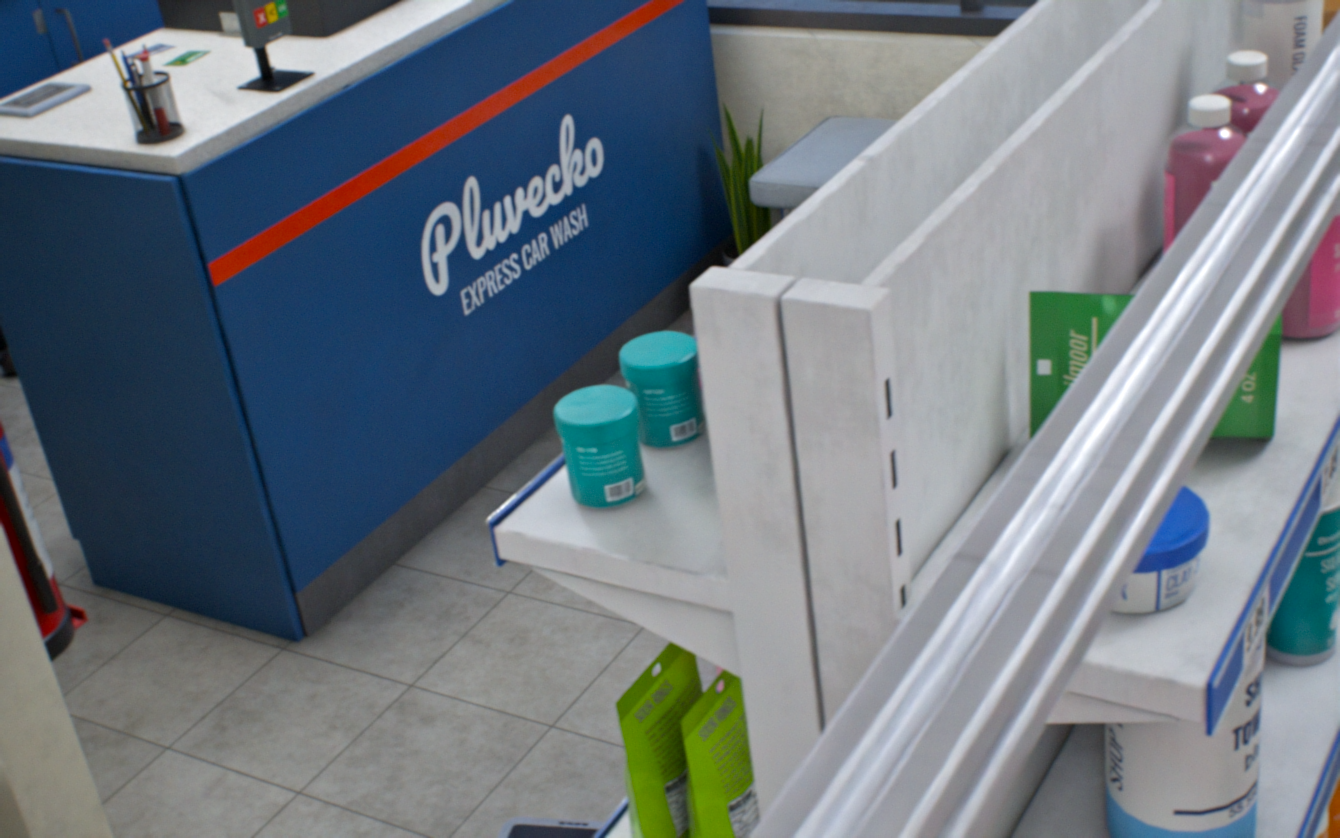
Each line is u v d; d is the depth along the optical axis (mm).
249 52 3363
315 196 3171
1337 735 1510
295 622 3318
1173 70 1533
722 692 1425
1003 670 253
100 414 3310
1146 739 1341
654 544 1265
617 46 3923
